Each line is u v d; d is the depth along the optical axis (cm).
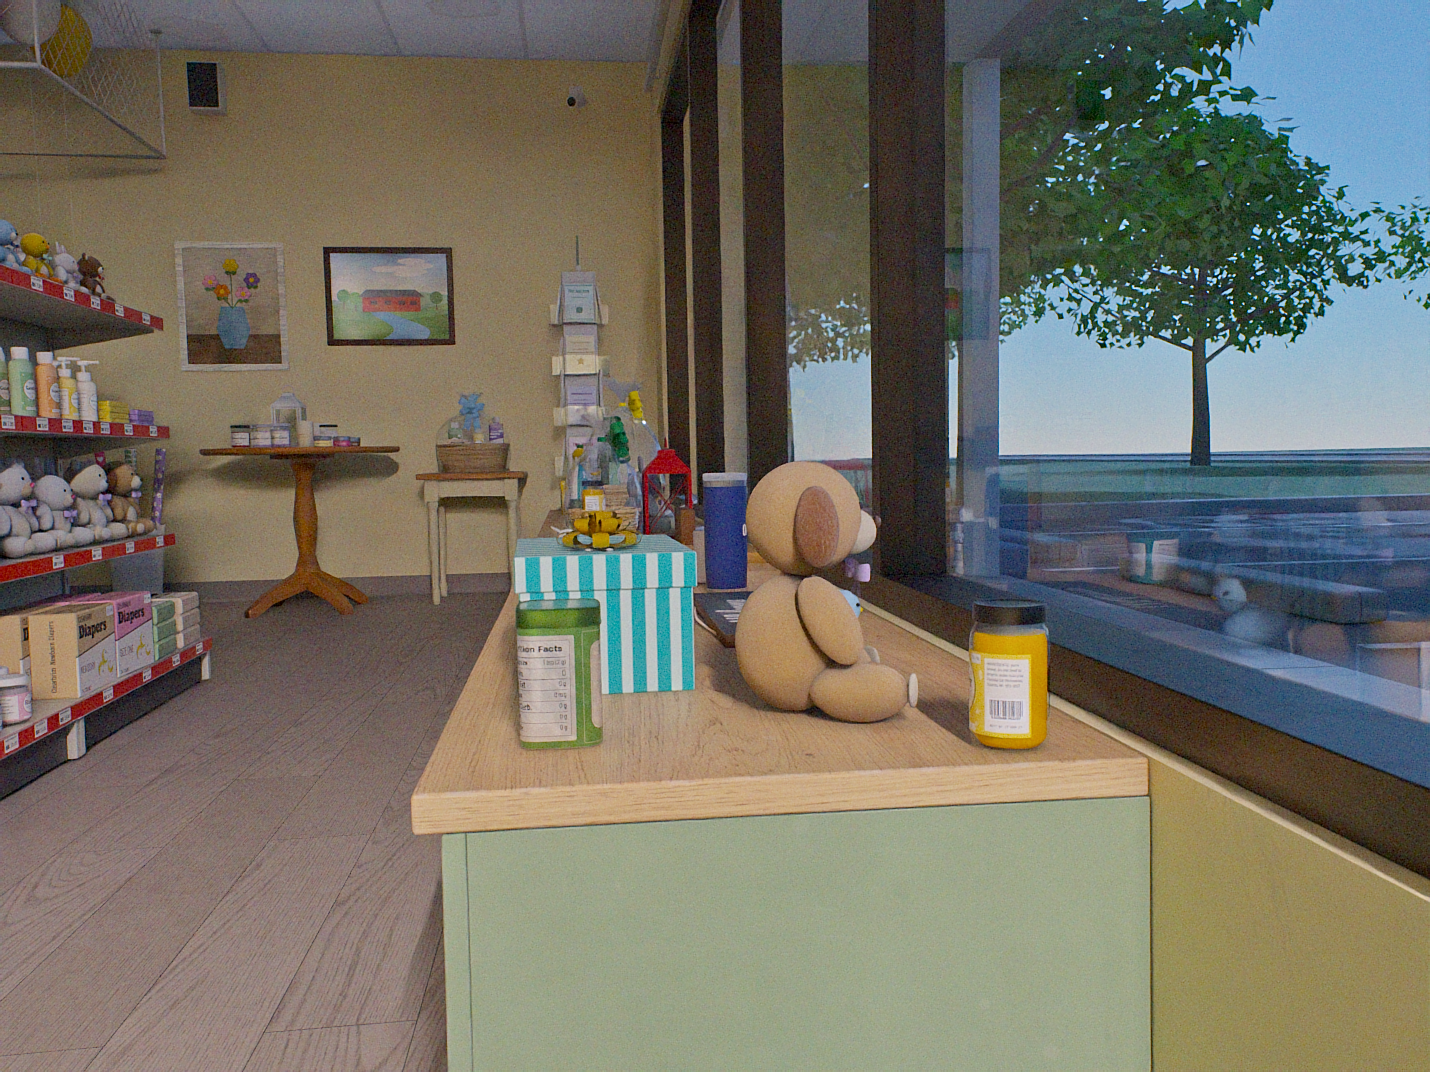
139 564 565.9
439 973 162.4
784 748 96.8
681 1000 89.0
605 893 87.8
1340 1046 70.6
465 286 608.1
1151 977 93.6
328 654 431.5
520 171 607.4
